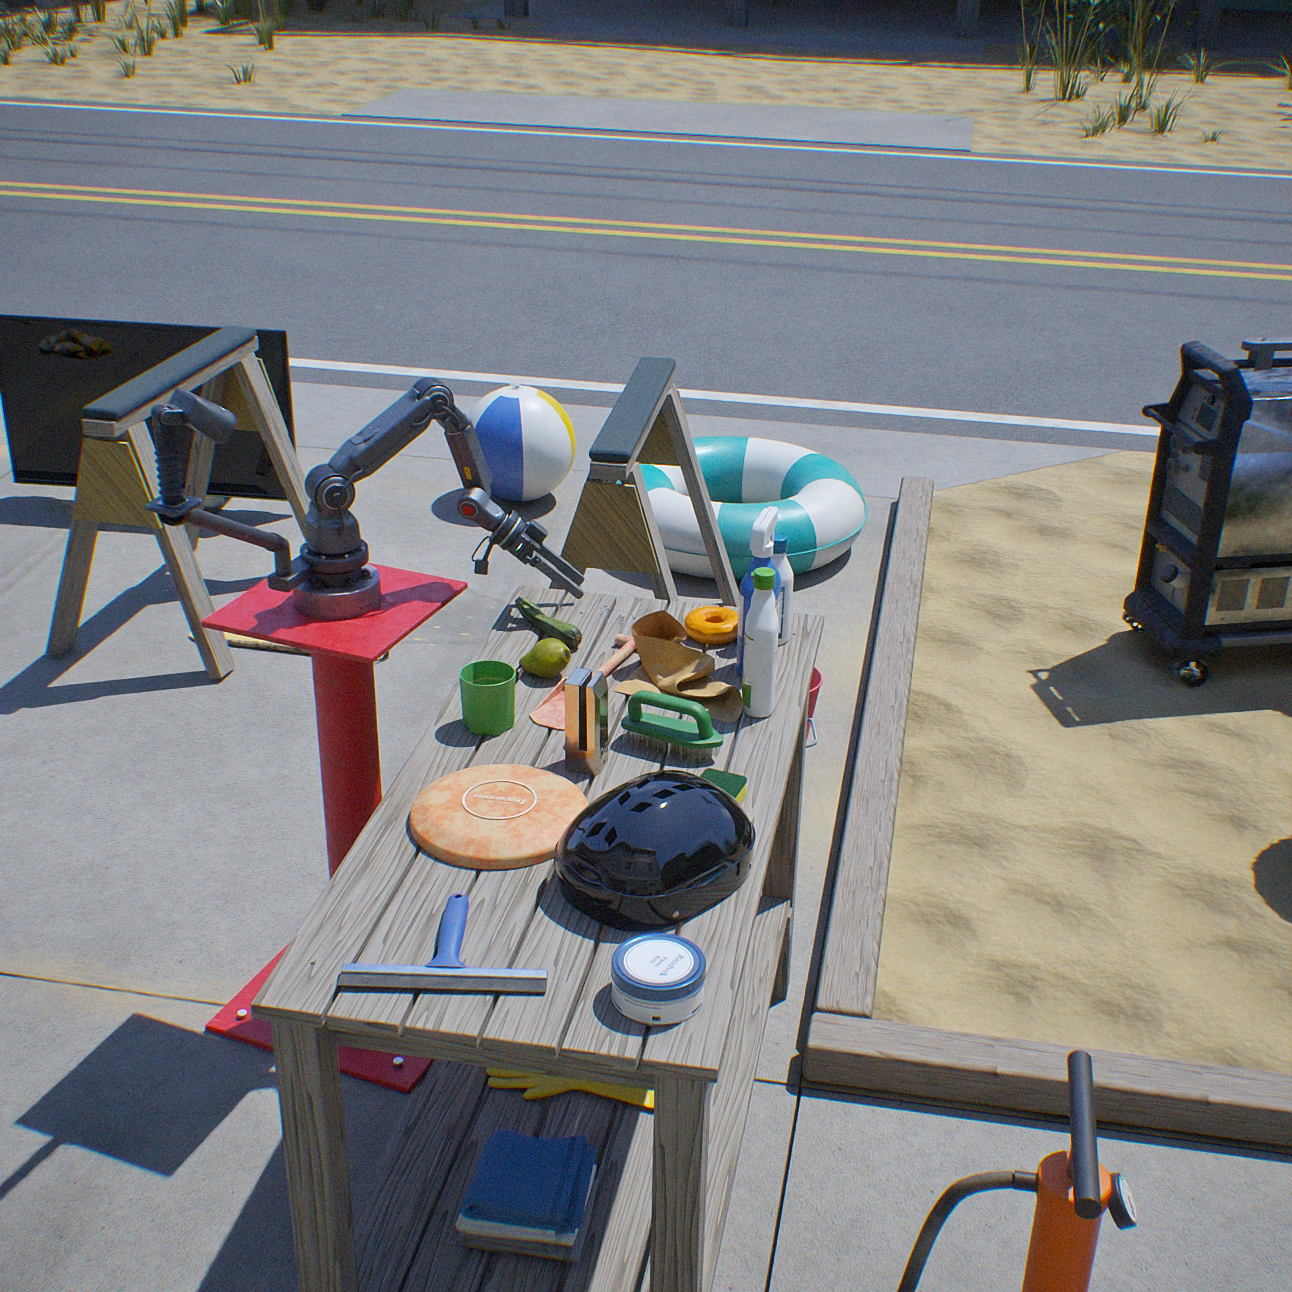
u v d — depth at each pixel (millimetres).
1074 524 5539
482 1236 2363
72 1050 3085
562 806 2327
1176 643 4472
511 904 2170
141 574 4982
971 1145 2930
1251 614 4476
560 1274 2348
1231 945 3477
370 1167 2842
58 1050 3084
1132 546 5384
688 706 2488
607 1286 2322
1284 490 4322
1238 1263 2704
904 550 5071
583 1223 2399
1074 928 3516
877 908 3405
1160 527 4578
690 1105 1945
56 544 5164
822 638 4720
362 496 5589
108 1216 2726
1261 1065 3141
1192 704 4427
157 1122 2924
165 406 2340
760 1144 2918
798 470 5346
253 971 3309
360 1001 1985
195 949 3367
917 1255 2202
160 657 4505
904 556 5030
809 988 3311
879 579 5095
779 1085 3055
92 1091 2989
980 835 3829
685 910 2137
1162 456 4542
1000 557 5275
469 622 4751
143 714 4223
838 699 4397
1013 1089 2982
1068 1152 2165
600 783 2445
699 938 2115
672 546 4966
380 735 4162
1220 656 4479
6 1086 2994
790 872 3143
